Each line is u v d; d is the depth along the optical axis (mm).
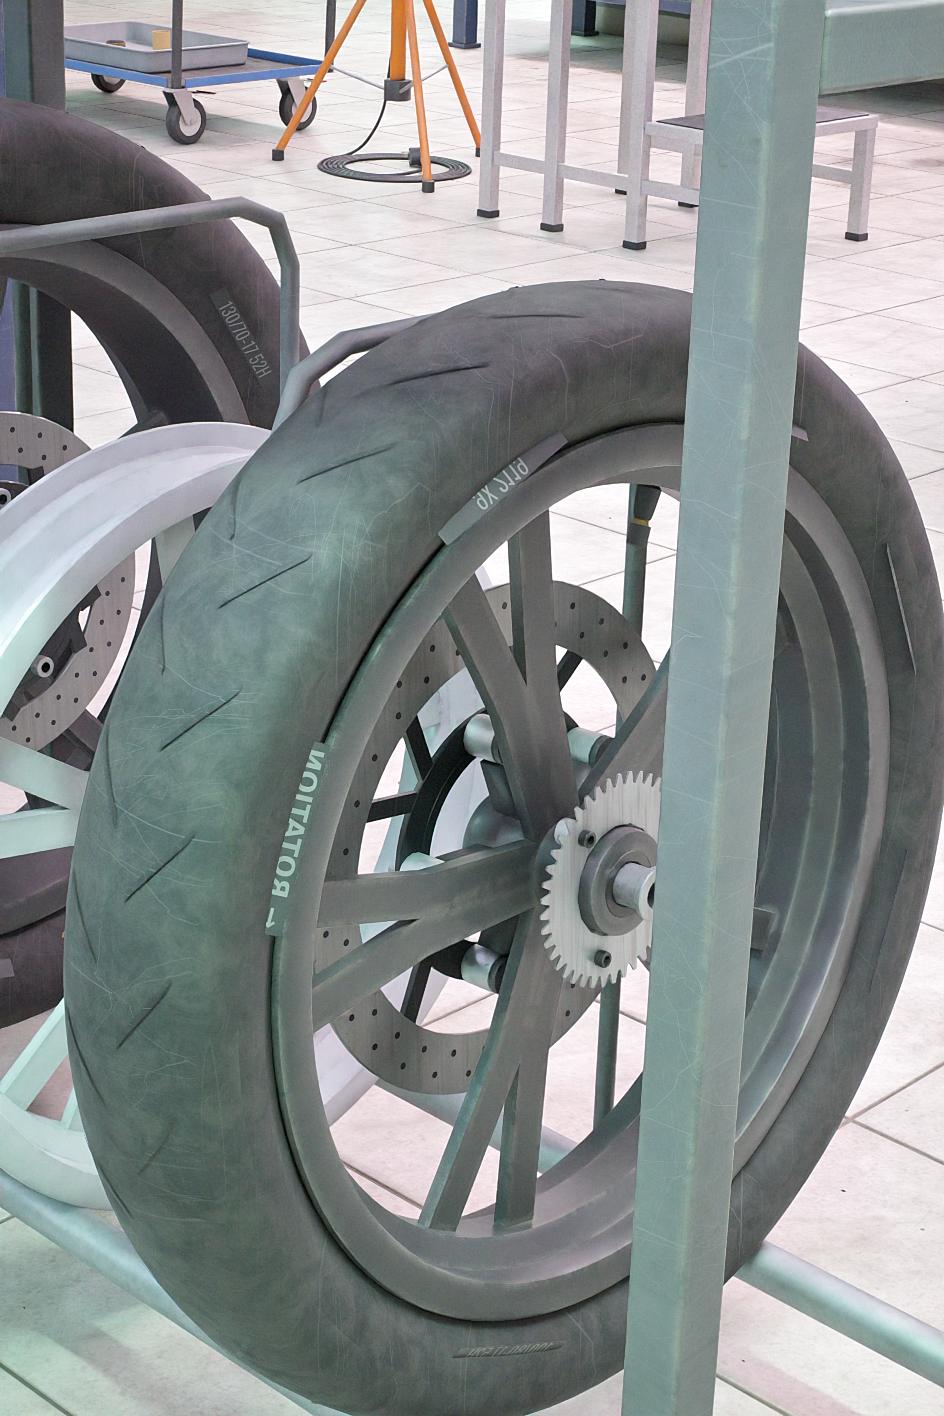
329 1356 1193
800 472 1330
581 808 1312
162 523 1378
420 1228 1279
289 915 1121
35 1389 1506
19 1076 1465
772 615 983
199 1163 1112
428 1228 1294
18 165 1543
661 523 3104
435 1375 1253
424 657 1268
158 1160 1120
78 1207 1480
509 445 1145
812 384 1298
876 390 3733
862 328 4096
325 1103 1611
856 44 922
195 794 1078
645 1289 1089
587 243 4650
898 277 4466
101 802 1111
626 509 3153
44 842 1430
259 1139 1126
